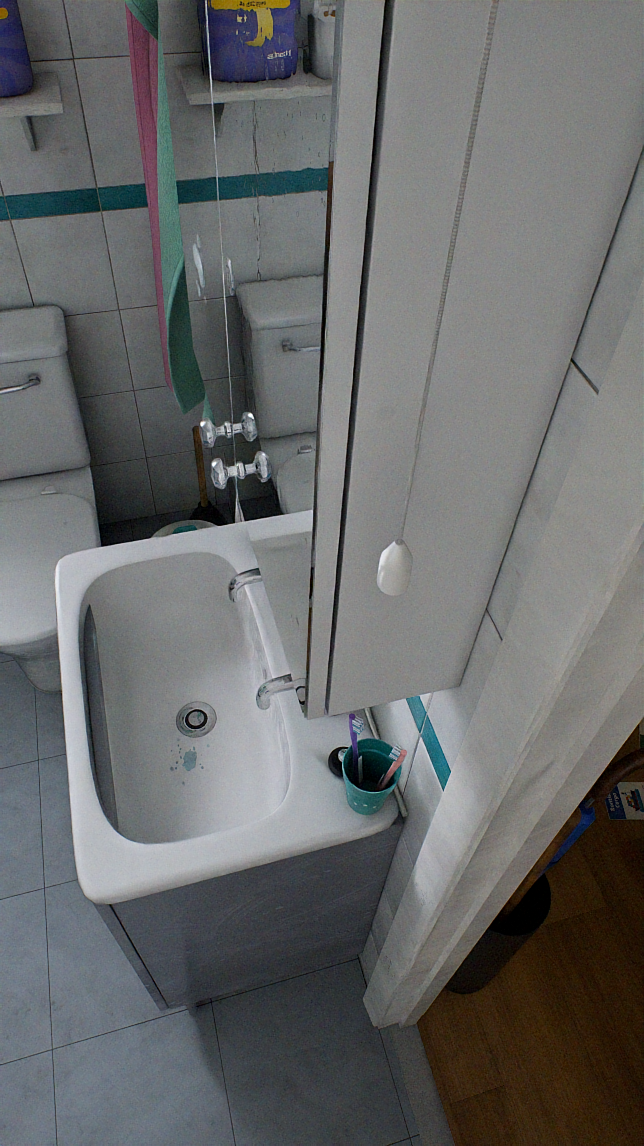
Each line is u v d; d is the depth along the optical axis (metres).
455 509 0.536
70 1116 1.485
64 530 1.861
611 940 1.720
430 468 0.497
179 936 1.172
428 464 0.494
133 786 1.184
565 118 0.345
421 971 1.232
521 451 0.509
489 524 0.560
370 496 0.502
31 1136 1.464
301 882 1.133
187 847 0.995
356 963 1.675
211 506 2.415
